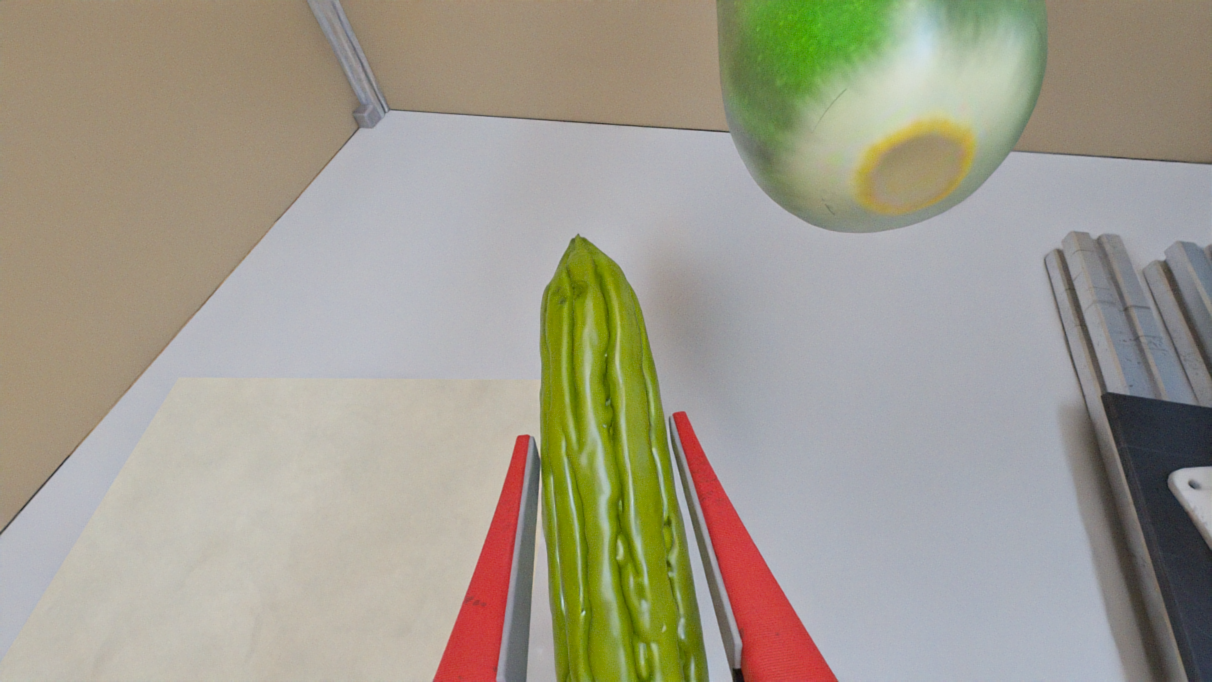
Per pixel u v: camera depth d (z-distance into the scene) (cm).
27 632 28.7
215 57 40.4
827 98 6.7
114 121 34.7
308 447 33.8
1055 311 34.4
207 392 37.2
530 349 36.7
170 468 33.9
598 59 46.8
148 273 38.2
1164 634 23.2
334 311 40.7
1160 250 36.5
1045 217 39.3
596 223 43.7
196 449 34.5
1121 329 29.8
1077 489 27.8
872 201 7.2
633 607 11.0
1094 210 39.2
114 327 36.6
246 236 45.4
